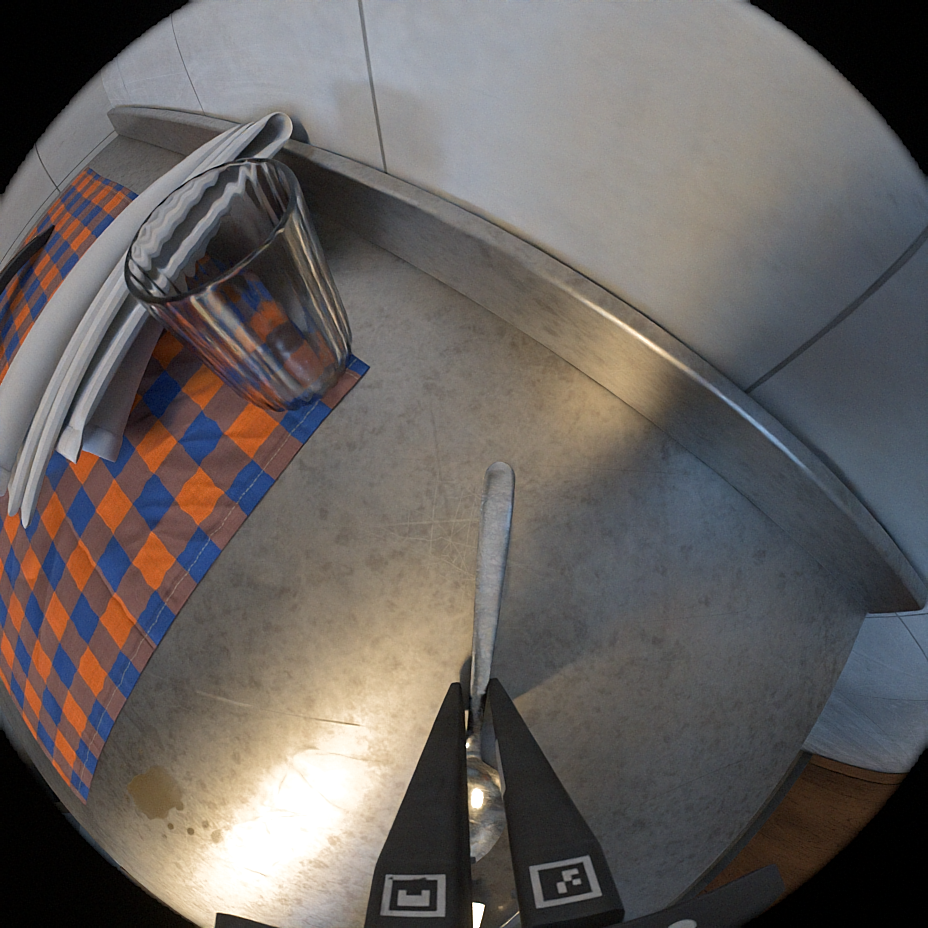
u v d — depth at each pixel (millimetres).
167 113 219
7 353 215
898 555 135
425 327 214
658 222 125
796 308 111
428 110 138
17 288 235
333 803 153
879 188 56
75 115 206
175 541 183
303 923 126
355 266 224
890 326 85
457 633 176
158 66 166
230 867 136
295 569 182
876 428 116
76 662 161
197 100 201
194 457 194
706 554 186
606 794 156
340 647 174
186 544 182
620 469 196
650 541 187
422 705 168
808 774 732
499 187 157
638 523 189
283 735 162
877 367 100
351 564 183
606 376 196
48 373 130
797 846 521
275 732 162
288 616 176
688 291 141
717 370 156
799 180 77
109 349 142
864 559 149
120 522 184
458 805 90
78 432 124
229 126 201
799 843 526
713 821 148
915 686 190
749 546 187
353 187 188
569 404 204
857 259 80
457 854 71
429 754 113
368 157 184
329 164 184
